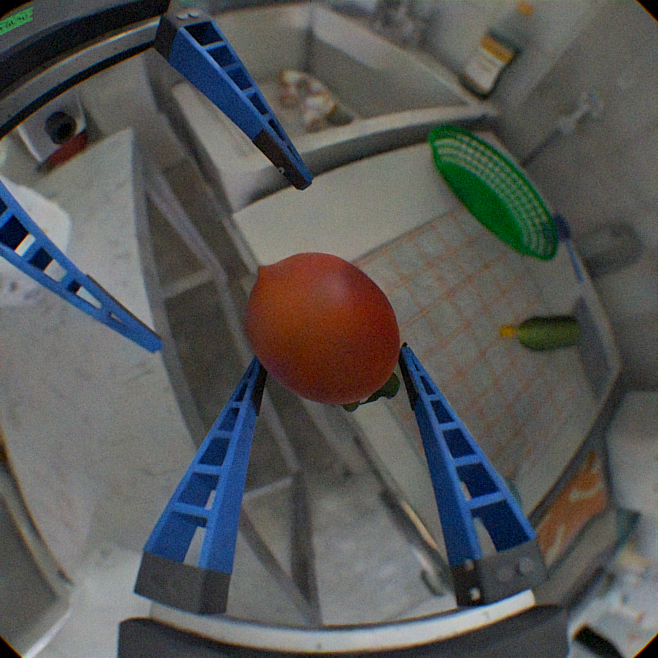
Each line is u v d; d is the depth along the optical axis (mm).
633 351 336
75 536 187
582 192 320
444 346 281
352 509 1013
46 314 236
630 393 306
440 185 324
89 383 235
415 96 434
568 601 228
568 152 298
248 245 275
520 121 345
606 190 269
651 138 135
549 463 277
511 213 328
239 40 436
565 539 254
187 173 1180
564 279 335
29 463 193
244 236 275
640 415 254
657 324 262
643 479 203
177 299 1070
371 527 1005
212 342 1062
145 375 249
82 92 476
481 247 313
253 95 74
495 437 272
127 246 269
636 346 325
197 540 223
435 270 295
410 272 291
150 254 313
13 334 220
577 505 266
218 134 261
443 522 58
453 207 320
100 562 180
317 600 295
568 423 293
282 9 384
